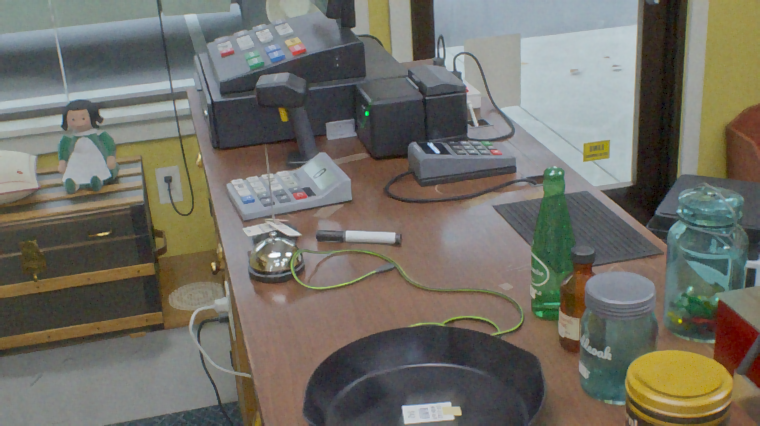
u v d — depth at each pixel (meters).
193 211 3.072
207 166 1.925
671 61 3.312
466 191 1.729
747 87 3.370
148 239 2.544
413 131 1.883
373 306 1.371
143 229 2.531
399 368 1.211
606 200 1.656
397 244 1.549
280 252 1.452
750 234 2.774
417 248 1.532
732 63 3.322
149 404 2.809
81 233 2.499
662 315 1.301
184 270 2.996
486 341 1.189
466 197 1.697
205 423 2.780
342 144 1.994
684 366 0.989
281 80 1.828
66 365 2.705
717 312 1.167
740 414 1.094
